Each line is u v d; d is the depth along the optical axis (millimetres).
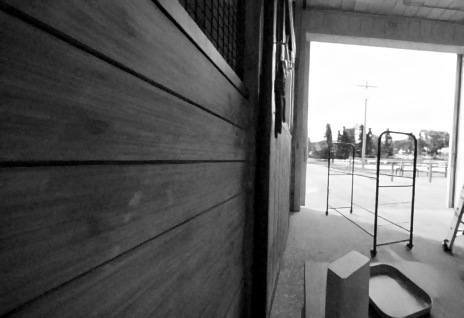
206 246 424
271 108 761
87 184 186
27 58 143
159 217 281
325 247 1710
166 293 301
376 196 1524
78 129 177
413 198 1673
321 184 6182
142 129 246
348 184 6437
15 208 140
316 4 2715
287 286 1164
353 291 334
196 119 368
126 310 232
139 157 243
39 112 150
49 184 158
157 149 273
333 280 329
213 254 459
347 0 2638
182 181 332
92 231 192
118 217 218
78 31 174
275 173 968
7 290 137
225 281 540
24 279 146
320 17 2807
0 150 132
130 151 230
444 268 1433
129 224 233
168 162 309
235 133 578
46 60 153
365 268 363
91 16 184
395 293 476
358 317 351
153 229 271
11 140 137
